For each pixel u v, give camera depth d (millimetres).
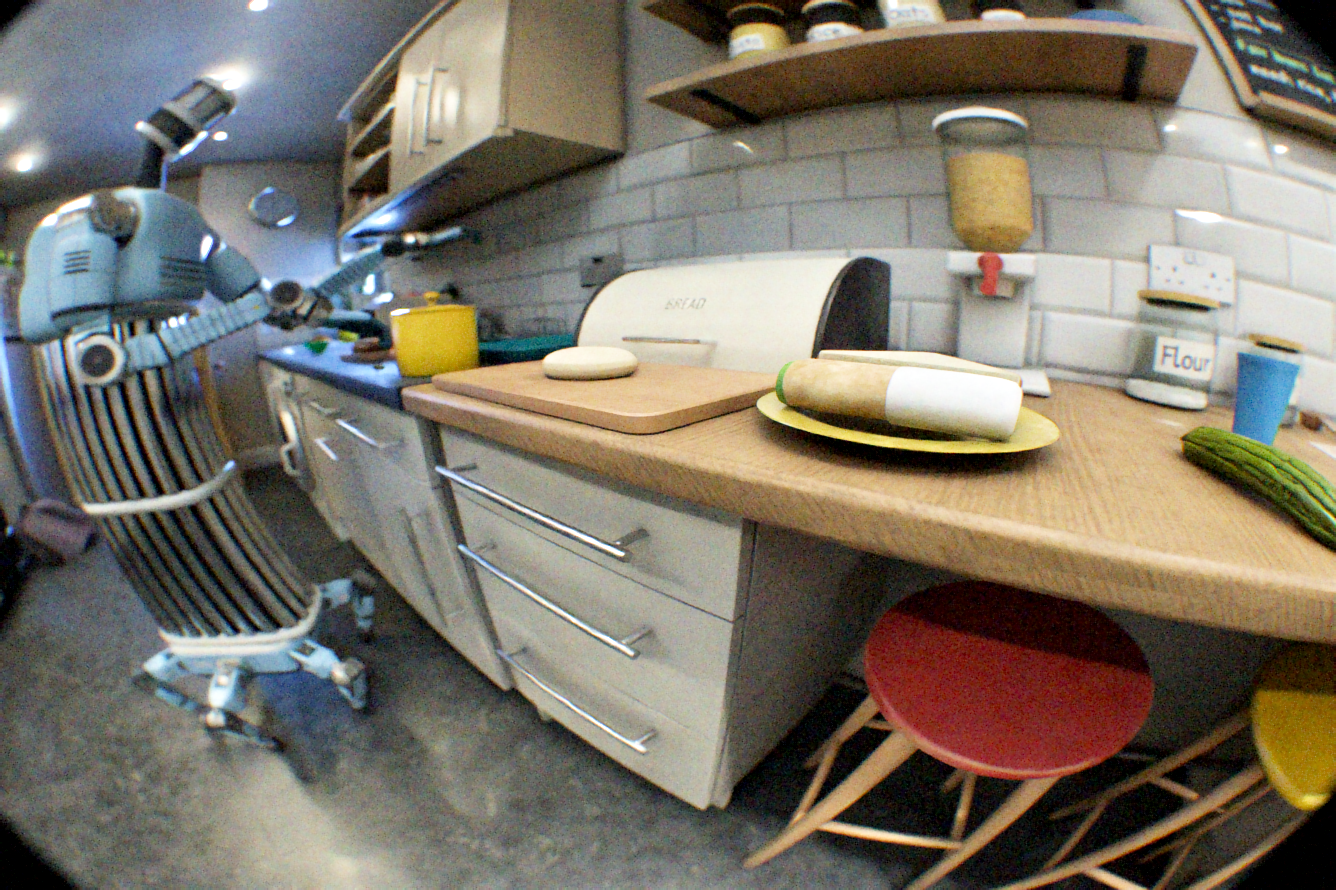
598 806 619
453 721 830
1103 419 326
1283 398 181
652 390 393
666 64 791
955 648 360
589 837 539
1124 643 293
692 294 590
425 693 912
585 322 695
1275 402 188
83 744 329
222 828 333
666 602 391
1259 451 134
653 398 359
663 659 425
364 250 920
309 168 2239
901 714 287
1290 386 174
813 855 464
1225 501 143
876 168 634
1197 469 191
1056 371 561
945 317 655
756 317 517
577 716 652
